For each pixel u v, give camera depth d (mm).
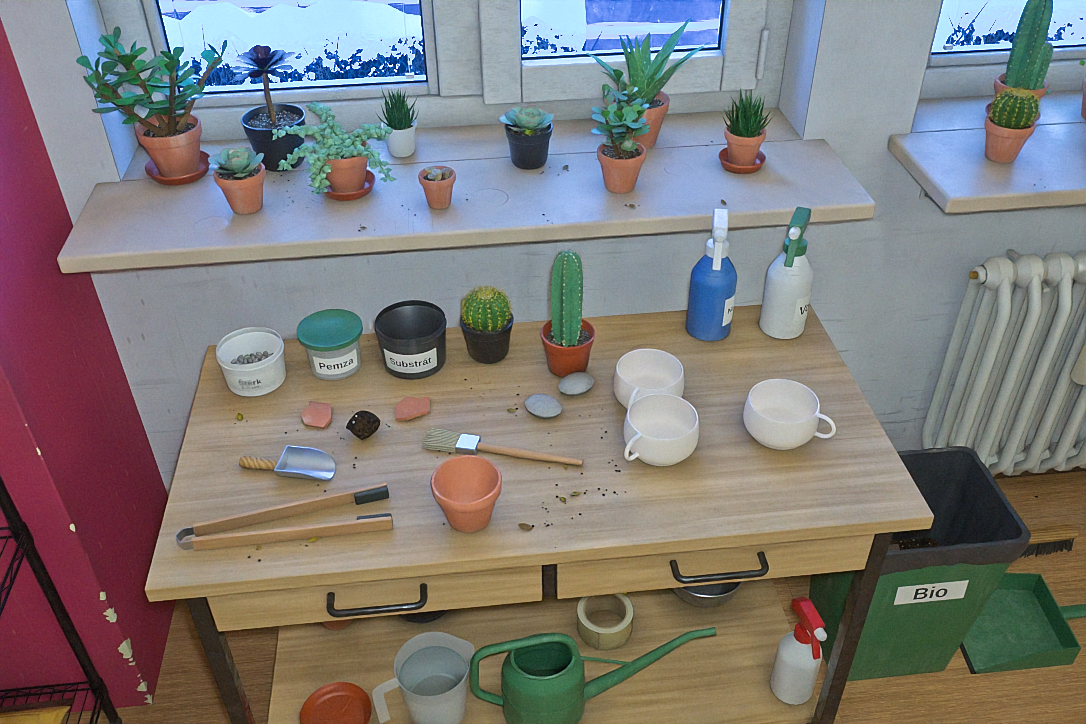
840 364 1514
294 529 1232
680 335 1579
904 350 2094
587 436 1391
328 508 1287
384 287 1853
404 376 1493
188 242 1495
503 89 1764
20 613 1714
